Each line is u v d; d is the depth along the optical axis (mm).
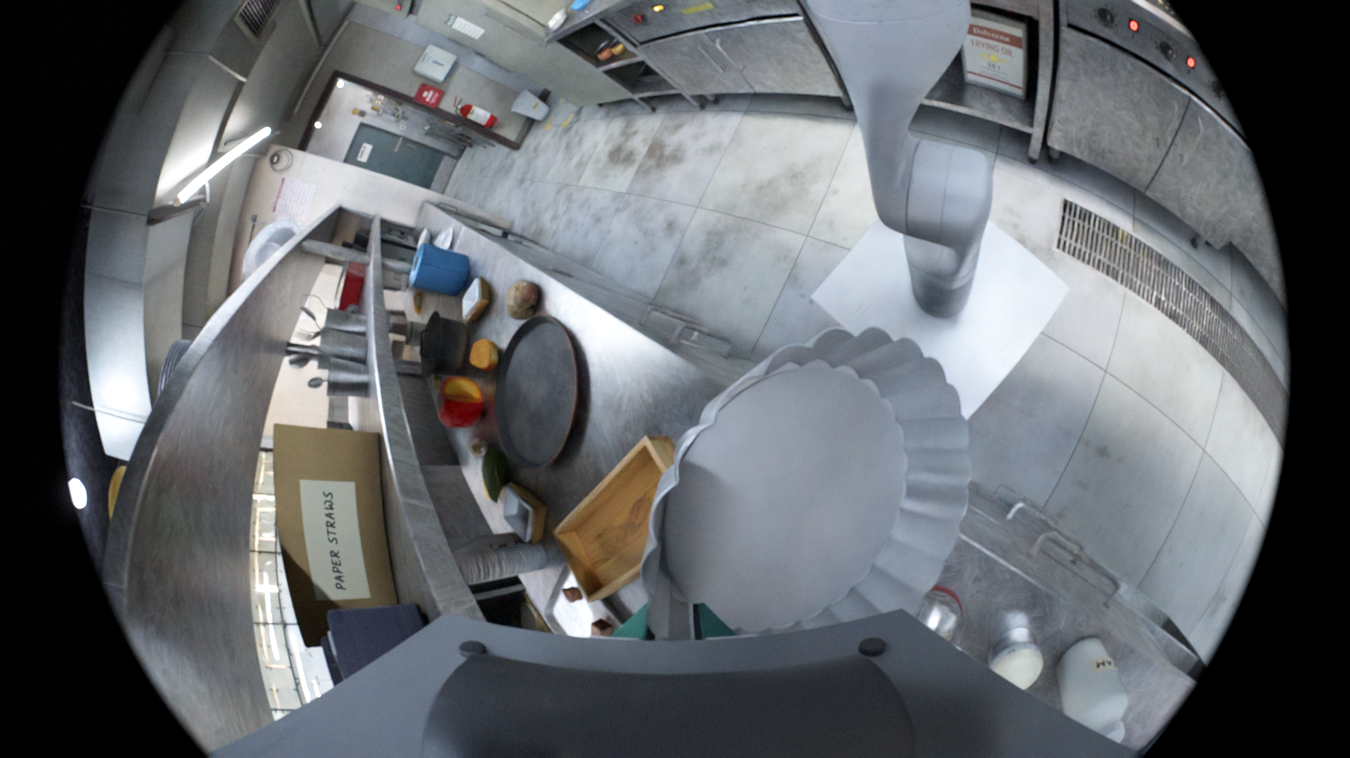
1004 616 230
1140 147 291
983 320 424
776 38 939
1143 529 400
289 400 2082
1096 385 630
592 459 652
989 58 583
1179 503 298
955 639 259
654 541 94
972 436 895
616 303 935
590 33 1536
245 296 388
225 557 219
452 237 1479
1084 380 662
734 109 1630
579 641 68
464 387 952
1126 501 482
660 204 1856
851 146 1235
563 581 659
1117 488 519
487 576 601
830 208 1281
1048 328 760
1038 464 736
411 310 1852
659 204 1861
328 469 327
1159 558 304
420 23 1275
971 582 269
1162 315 441
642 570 93
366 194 2011
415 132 4466
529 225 2789
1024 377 805
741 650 65
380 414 407
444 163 5168
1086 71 282
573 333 734
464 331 1108
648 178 1949
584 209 2301
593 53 1625
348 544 316
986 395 412
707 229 1640
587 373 689
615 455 617
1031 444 763
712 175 1664
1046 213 754
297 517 272
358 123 3678
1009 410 827
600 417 651
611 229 2081
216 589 152
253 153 1011
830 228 1276
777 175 1441
